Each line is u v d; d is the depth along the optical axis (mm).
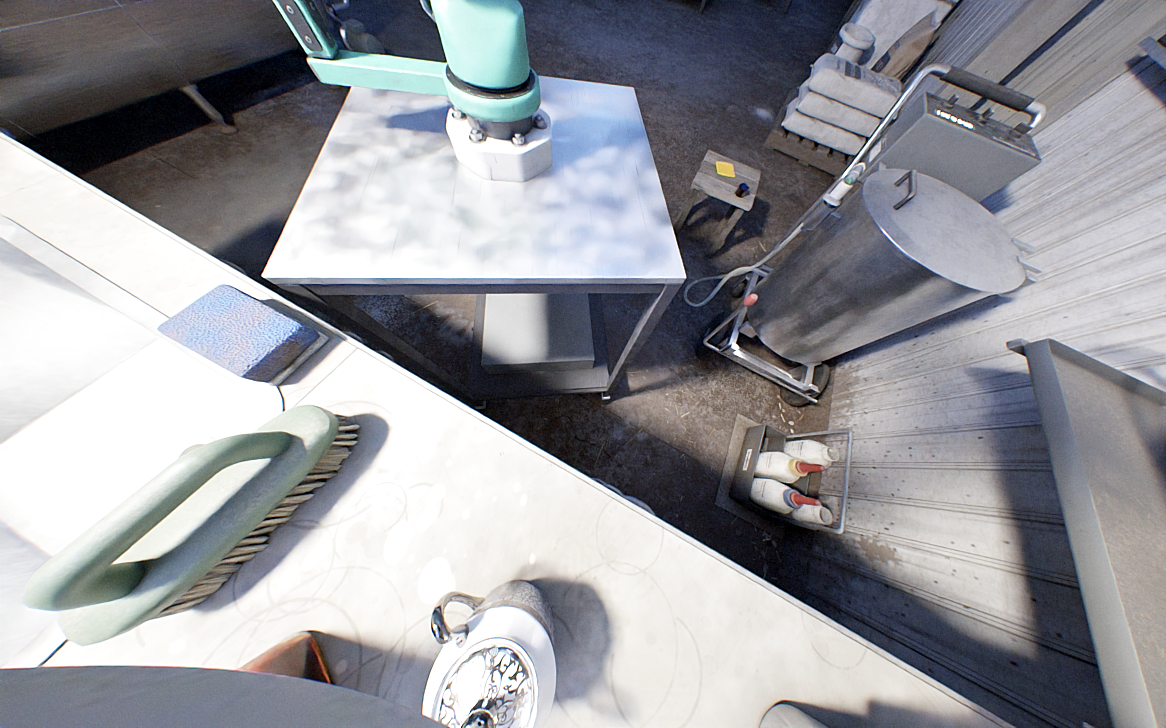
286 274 321
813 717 229
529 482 270
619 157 501
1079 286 688
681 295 1543
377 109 461
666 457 1173
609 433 1180
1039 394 460
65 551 147
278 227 1361
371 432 268
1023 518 586
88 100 1128
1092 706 435
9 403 370
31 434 387
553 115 525
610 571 250
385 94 480
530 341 955
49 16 982
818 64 1990
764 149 2303
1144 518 397
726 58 2951
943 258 620
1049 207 835
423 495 254
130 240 312
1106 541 374
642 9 3182
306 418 225
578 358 955
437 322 1275
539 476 273
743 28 3390
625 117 558
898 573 730
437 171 422
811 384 1093
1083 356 487
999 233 695
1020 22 1374
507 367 943
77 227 310
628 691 220
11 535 342
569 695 214
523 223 404
